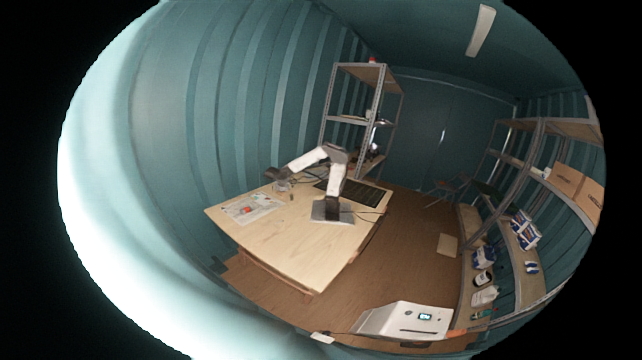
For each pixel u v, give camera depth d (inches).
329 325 22.16
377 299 31.96
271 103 35.76
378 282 38.84
